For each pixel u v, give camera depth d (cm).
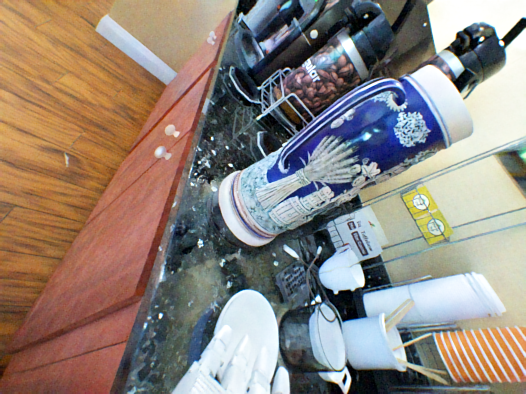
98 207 85.9
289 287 41.8
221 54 72.8
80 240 74.5
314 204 33.2
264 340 31.9
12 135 90.1
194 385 8.8
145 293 25.9
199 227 33.2
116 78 140.6
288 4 77.9
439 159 75.8
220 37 101.6
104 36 148.6
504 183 61.9
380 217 79.2
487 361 42.7
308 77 64.0
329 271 51.2
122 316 32.5
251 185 36.4
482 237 59.2
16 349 54.9
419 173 77.8
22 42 109.1
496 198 61.4
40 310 58.9
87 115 115.7
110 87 134.2
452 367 45.3
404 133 26.4
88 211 96.9
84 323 39.6
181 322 25.4
